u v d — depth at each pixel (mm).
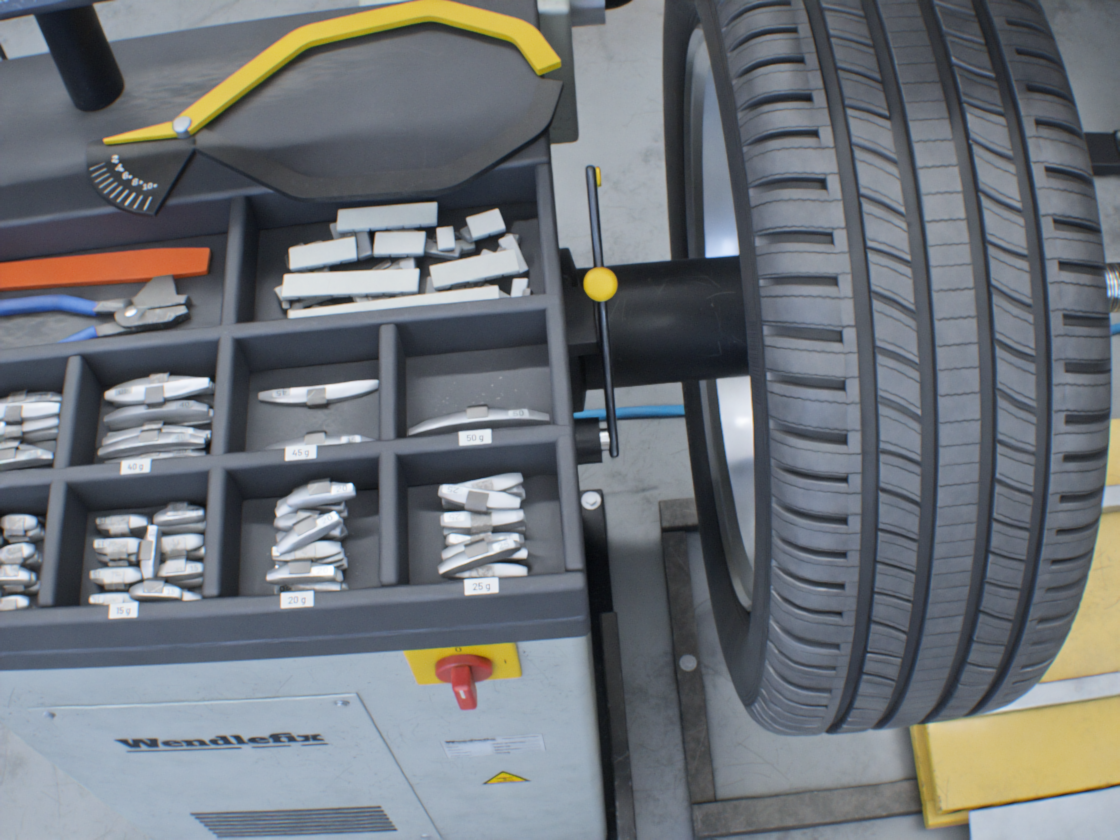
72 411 856
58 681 999
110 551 835
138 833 1588
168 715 1065
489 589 773
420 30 1010
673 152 1207
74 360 876
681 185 1220
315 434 877
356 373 908
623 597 1713
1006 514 741
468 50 995
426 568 832
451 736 1146
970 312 710
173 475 830
